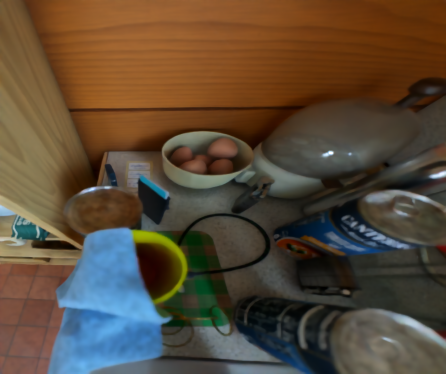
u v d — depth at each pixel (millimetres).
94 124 321
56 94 249
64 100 275
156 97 269
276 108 281
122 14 186
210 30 196
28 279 1098
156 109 290
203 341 196
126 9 183
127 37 204
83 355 116
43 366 867
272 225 272
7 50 158
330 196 241
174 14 185
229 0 174
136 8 182
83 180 383
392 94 253
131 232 130
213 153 280
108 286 108
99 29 198
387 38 197
